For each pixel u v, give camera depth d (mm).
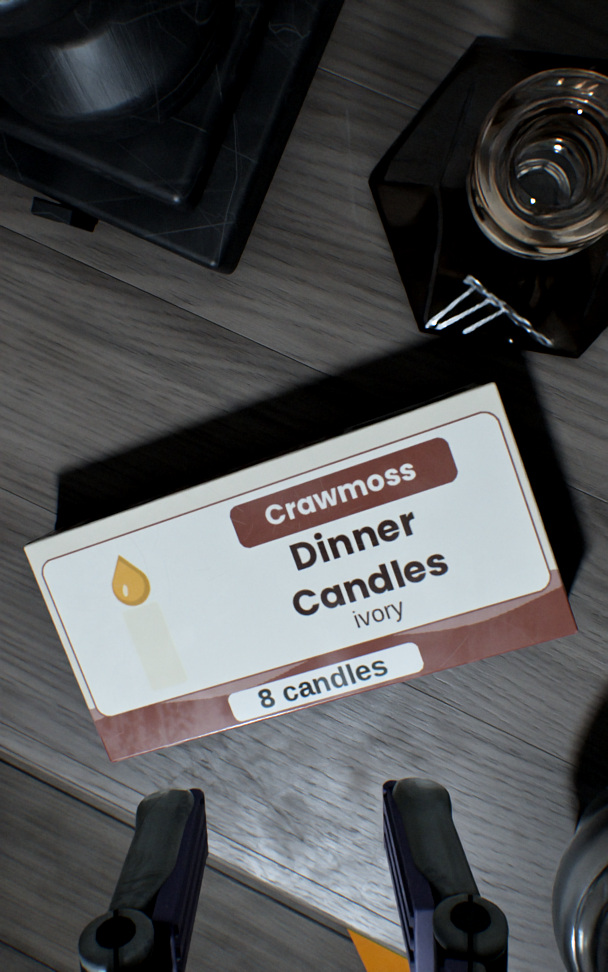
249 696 306
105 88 239
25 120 266
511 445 276
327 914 346
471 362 299
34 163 286
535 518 279
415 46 285
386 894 339
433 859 141
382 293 300
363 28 286
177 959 134
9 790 1015
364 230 298
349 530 290
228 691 307
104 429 326
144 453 325
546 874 327
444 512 283
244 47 254
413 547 287
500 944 123
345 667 298
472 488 280
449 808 157
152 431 323
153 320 315
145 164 262
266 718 307
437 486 282
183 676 309
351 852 339
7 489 337
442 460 281
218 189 278
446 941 124
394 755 329
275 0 259
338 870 341
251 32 254
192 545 300
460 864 141
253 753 339
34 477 334
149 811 158
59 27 224
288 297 306
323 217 299
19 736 355
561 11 276
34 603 343
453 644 290
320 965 986
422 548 287
